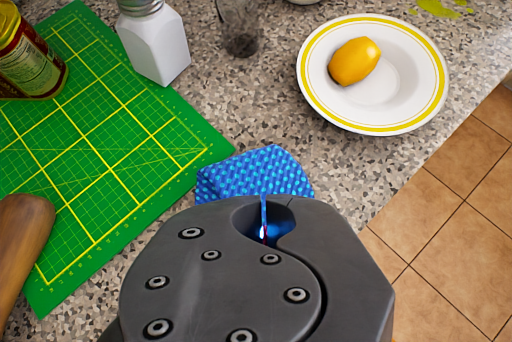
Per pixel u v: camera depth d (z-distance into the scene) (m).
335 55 0.306
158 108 0.324
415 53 0.310
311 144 0.302
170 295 0.068
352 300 0.063
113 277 0.270
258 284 0.070
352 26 0.326
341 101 0.298
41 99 0.333
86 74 0.347
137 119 0.321
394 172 0.286
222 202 0.139
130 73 0.343
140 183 0.296
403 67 0.314
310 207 0.117
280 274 0.074
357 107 0.297
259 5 0.370
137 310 0.064
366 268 0.074
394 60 0.319
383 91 0.311
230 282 0.072
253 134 0.310
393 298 0.063
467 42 0.332
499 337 1.002
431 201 1.173
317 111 0.290
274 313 0.061
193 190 0.293
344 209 0.278
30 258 0.255
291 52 0.342
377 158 0.292
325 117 0.286
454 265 1.089
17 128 0.328
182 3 0.380
